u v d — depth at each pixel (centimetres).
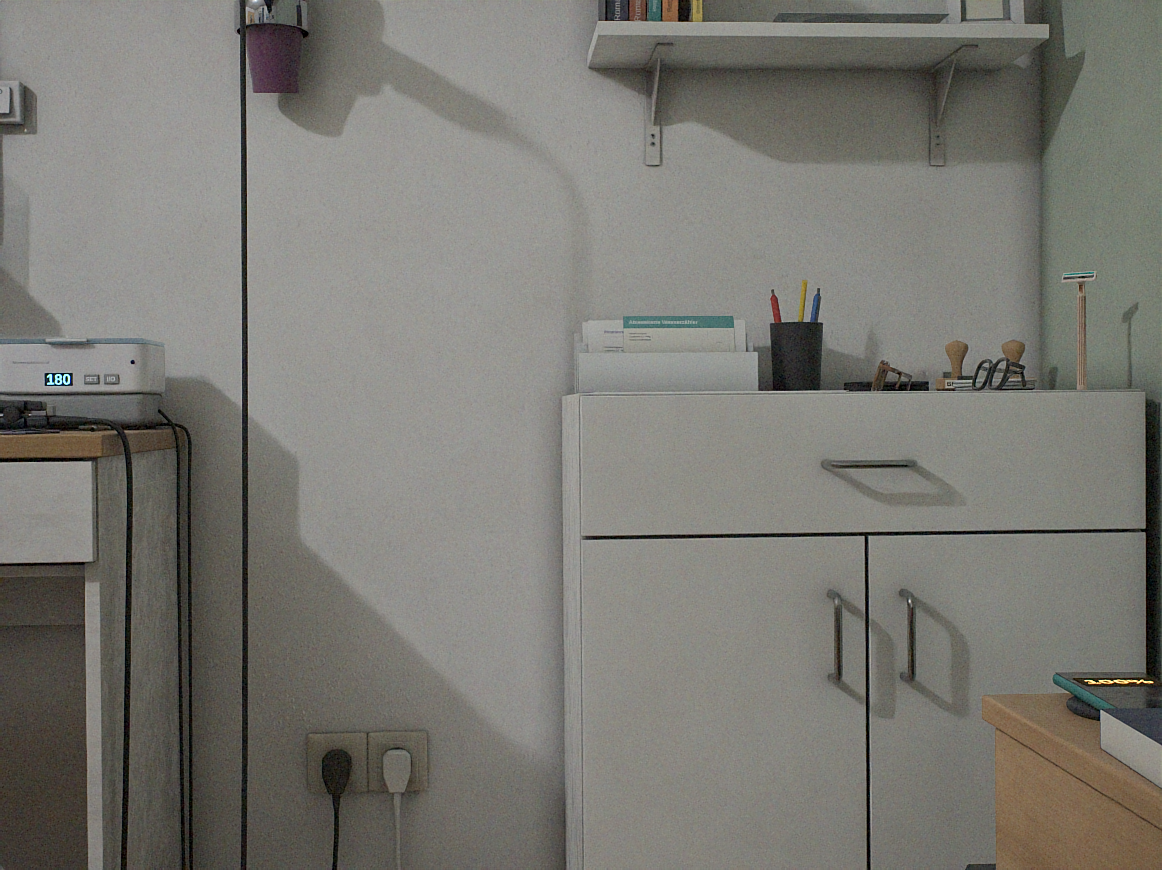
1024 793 112.8
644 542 176.3
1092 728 107.0
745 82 215.5
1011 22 205.0
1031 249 218.7
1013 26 198.6
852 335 217.1
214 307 211.1
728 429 176.7
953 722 179.1
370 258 212.4
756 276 216.1
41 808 210.7
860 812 178.5
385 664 213.5
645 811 176.8
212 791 212.2
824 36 197.1
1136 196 187.3
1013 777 115.1
